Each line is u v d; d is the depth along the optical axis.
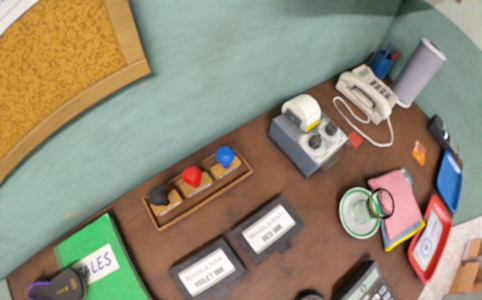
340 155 0.397
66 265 0.230
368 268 0.252
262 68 0.318
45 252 0.248
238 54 0.259
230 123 0.397
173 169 0.368
